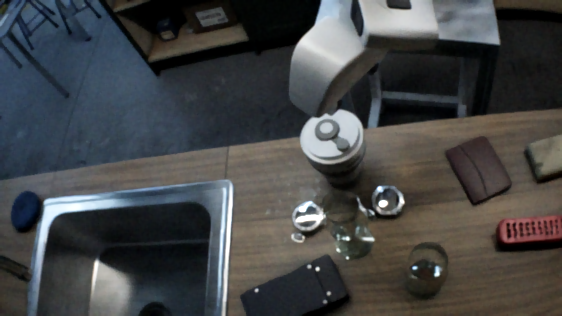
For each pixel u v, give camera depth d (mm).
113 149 2132
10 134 2522
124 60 2463
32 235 818
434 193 634
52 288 789
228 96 2077
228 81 2125
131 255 926
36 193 872
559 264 520
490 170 614
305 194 693
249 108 2005
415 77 1840
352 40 369
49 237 813
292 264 644
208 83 2157
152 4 2123
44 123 2432
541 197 577
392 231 625
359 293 596
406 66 1880
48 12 3230
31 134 2429
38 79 2710
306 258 642
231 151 772
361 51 363
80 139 2248
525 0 1717
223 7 1989
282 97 1983
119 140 2149
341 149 554
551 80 1638
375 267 607
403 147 684
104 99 2344
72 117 2363
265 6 1837
